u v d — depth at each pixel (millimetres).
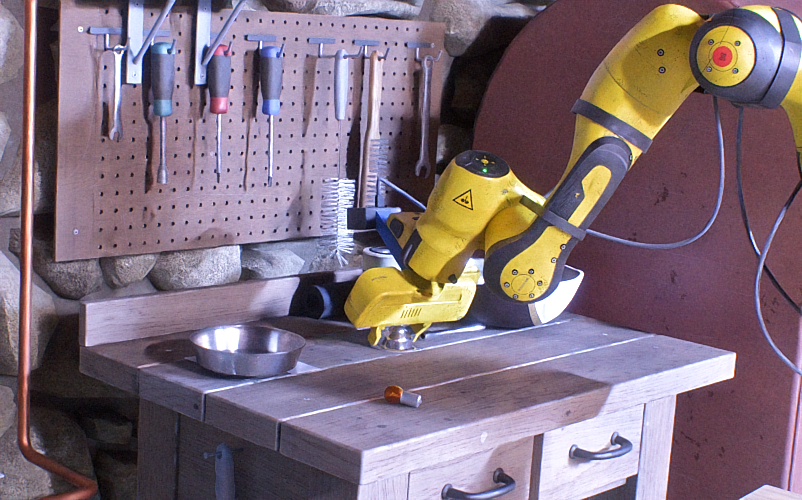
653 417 1981
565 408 1703
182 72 1954
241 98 2042
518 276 1685
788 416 2017
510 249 1683
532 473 1805
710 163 2074
